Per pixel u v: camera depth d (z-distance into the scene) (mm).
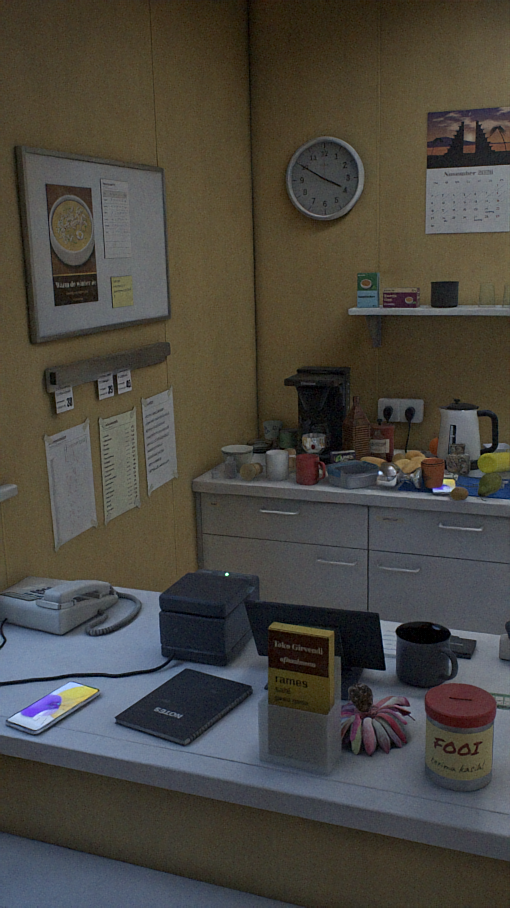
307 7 3245
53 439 2287
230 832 1404
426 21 3115
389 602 2961
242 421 3516
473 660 1714
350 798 1296
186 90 2885
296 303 3508
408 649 1602
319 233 3414
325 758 1351
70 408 2332
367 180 3306
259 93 3377
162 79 2728
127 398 2642
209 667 1711
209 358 3181
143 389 2732
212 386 3221
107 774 1430
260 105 3386
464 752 1290
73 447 2379
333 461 3133
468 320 3289
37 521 2247
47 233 2192
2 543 2117
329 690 1354
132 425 2674
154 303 2738
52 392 2275
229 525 3111
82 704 1572
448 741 1293
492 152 3128
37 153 2126
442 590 2886
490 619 2851
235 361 3412
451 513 2819
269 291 3536
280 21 3290
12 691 1636
